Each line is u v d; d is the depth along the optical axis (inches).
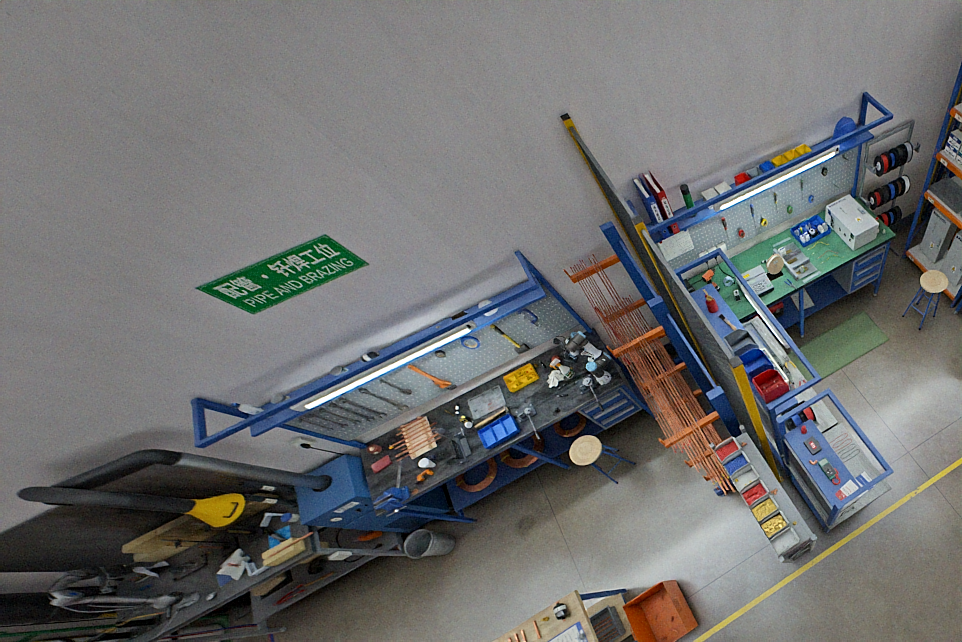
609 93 81.15
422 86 66.37
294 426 98.90
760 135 106.74
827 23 93.34
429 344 88.33
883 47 105.86
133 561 105.64
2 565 89.17
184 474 94.97
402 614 128.76
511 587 130.64
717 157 105.05
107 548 99.06
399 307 91.80
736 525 135.45
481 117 73.45
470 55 66.54
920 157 149.36
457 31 63.70
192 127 57.37
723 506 137.96
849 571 128.91
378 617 128.68
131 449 85.22
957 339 159.08
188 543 105.60
